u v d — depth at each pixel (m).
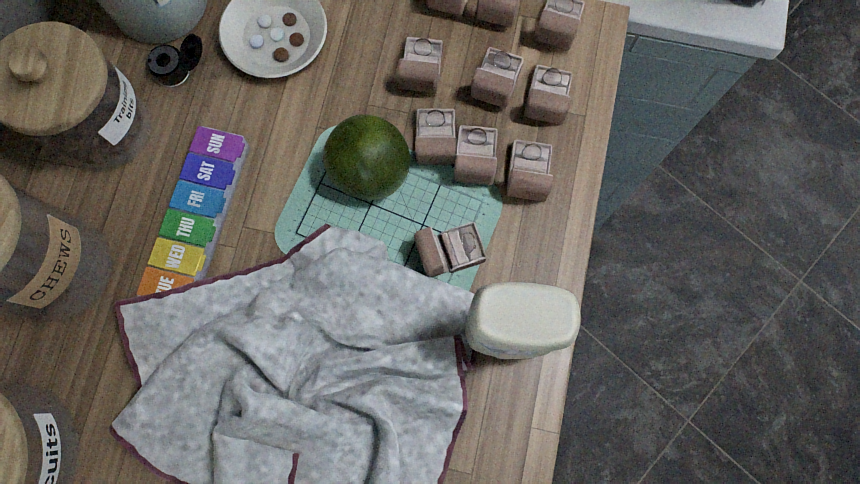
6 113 0.505
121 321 0.540
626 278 1.494
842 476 1.395
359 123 0.537
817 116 1.590
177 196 0.569
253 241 0.586
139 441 0.532
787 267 1.502
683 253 1.508
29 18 0.615
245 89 0.621
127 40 0.633
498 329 0.425
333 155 0.534
